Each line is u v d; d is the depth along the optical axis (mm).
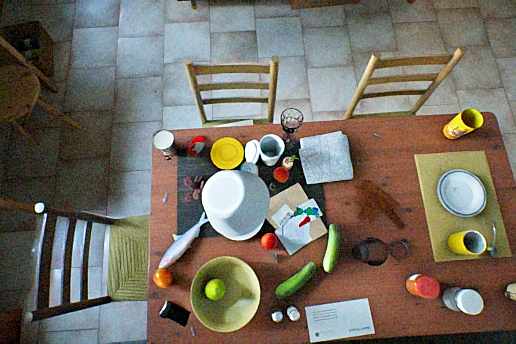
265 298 1120
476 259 1152
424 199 1210
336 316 1102
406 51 2257
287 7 2364
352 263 1151
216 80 2201
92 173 2025
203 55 2256
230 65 1269
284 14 2348
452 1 2373
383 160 1255
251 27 2318
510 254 1155
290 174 1238
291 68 2224
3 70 1716
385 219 1193
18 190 1998
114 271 1431
